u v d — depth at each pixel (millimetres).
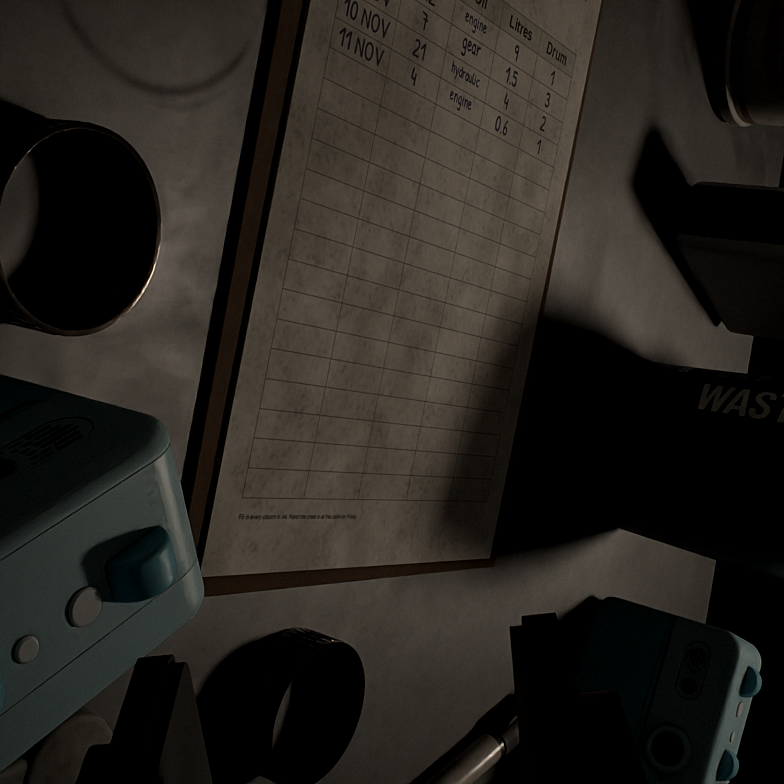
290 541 461
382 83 456
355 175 453
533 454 624
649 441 673
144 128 370
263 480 441
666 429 669
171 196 385
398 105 467
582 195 617
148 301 385
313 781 475
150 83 369
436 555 553
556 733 152
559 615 687
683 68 691
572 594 697
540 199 573
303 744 496
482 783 645
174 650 425
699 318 783
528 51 539
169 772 162
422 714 578
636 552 766
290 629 477
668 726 671
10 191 335
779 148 851
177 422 405
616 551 739
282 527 455
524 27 533
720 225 691
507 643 639
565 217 606
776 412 643
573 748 149
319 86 427
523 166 554
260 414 433
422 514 536
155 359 392
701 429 658
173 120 380
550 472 644
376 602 527
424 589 558
